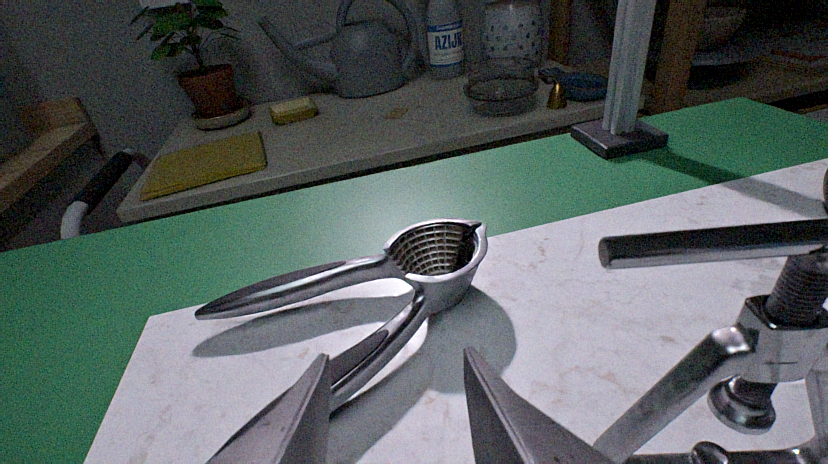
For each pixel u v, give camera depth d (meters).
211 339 0.243
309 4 0.845
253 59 0.873
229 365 0.225
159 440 0.193
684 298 0.223
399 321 0.204
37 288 0.311
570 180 0.342
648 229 0.275
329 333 0.235
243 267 0.300
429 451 0.173
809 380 0.122
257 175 0.591
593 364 0.197
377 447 0.178
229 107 0.790
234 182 0.582
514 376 0.197
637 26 0.326
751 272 0.232
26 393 0.229
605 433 0.145
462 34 0.855
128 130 0.888
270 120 0.796
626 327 0.212
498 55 0.839
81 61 0.806
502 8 0.797
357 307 0.249
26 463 0.194
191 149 0.680
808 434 0.160
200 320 0.258
